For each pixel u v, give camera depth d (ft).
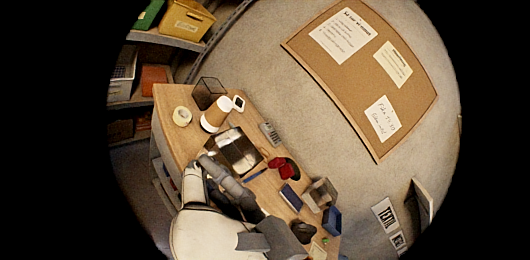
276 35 2.058
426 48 1.097
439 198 1.045
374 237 1.767
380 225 1.726
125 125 1.484
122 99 1.102
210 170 0.372
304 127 2.095
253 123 1.943
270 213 1.085
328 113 1.948
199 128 1.123
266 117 2.291
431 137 1.294
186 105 1.134
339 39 1.697
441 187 1.069
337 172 1.989
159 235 1.195
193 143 0.972
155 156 1.566
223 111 1.086
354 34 1.599
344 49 1.699
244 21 2.231
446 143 1.091
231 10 2.314
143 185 1.744
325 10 1.658
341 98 1.821
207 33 2.618
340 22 1.635
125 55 1.089
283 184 1.536
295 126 2.141
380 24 1.390
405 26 1.204
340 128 1.911
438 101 1.161
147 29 0.816
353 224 1.945
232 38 2.364
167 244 1.180
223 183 0.390
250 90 2.338
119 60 0.962
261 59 2.202
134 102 1.433
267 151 1.742
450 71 0.847
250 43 2.238
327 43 1.771
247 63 2.302
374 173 1.772
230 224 0.176
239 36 2.303
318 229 1.336
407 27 1.189
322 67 1.855
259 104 2.308
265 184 1.324
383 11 1.316
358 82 1.705
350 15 1.548
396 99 1.515
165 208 1.937
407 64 1.343
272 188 1.356
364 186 1.844
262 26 2.119
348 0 1.487
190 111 1.140
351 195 1.934
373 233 1.781
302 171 2.094
